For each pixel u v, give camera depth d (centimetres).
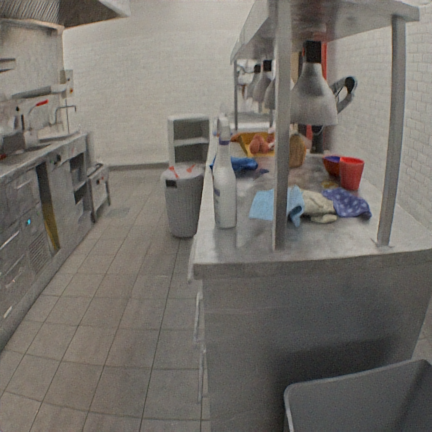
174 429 125.9
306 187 117.2
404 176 255.3
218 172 84.5
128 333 182.5
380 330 79.4
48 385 140.2
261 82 171.1
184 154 425.8
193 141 401.6
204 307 74.7
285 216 71.2
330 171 129.7
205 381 151.3
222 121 79.8
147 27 460.4
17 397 128.1
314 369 82.7
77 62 472.0
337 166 126.3
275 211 70.9
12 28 230.9
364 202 93.8
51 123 329.6
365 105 328.8
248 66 324.4
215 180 85.2
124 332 183.1
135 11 450.8
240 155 167.8
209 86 494.3
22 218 186.5
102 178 347.8
